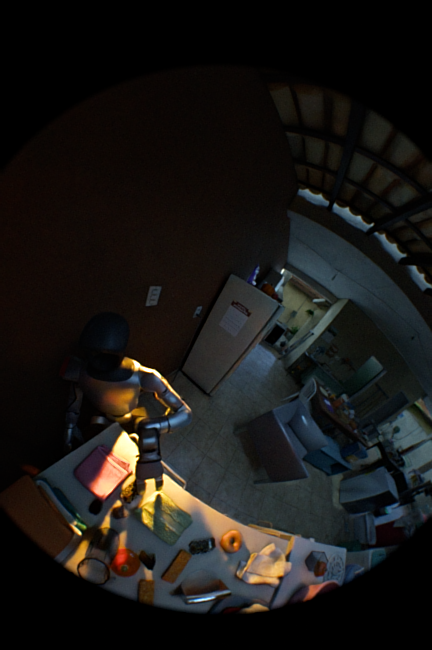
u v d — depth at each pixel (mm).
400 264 613
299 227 1391
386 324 1635
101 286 373
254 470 1082
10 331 140
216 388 1532
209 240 665
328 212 849
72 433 298
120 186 195
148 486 263
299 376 3460
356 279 1473
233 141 237
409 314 854
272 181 576
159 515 190
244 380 2355
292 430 1252
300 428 1178
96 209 197
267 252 1552
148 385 375
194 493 719
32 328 208
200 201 426
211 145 224
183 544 139
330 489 991
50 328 268
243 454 1213
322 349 2729
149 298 617
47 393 325
